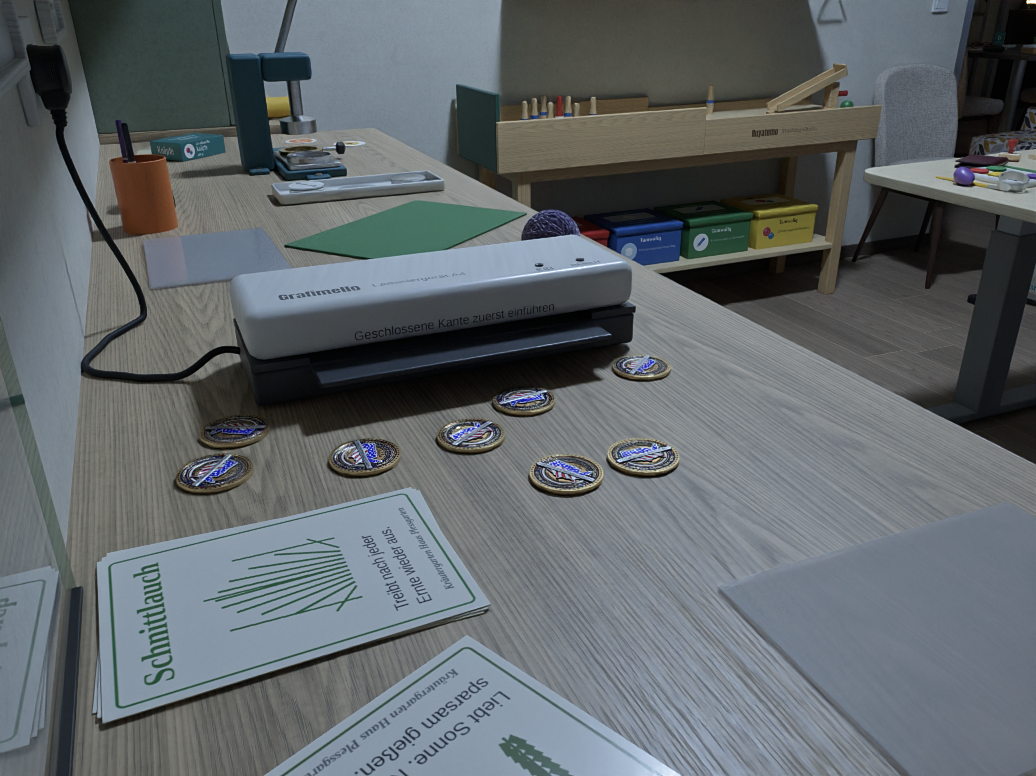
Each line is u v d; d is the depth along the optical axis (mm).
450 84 3132
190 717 400
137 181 1176
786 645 438
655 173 3601
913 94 3860
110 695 409
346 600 470
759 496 566
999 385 2554
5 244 518
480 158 3008
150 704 404
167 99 1949
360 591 477
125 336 846
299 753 379
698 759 374
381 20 2960
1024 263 2391
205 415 685
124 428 667
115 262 1080
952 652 433
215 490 577
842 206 3524
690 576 490
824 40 3670
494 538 526
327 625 452
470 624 455
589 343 785
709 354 787
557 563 503
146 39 1890
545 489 573
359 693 412
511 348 715
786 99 3413
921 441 632
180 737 389
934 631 447
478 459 615
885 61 3832
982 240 4409
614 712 399
